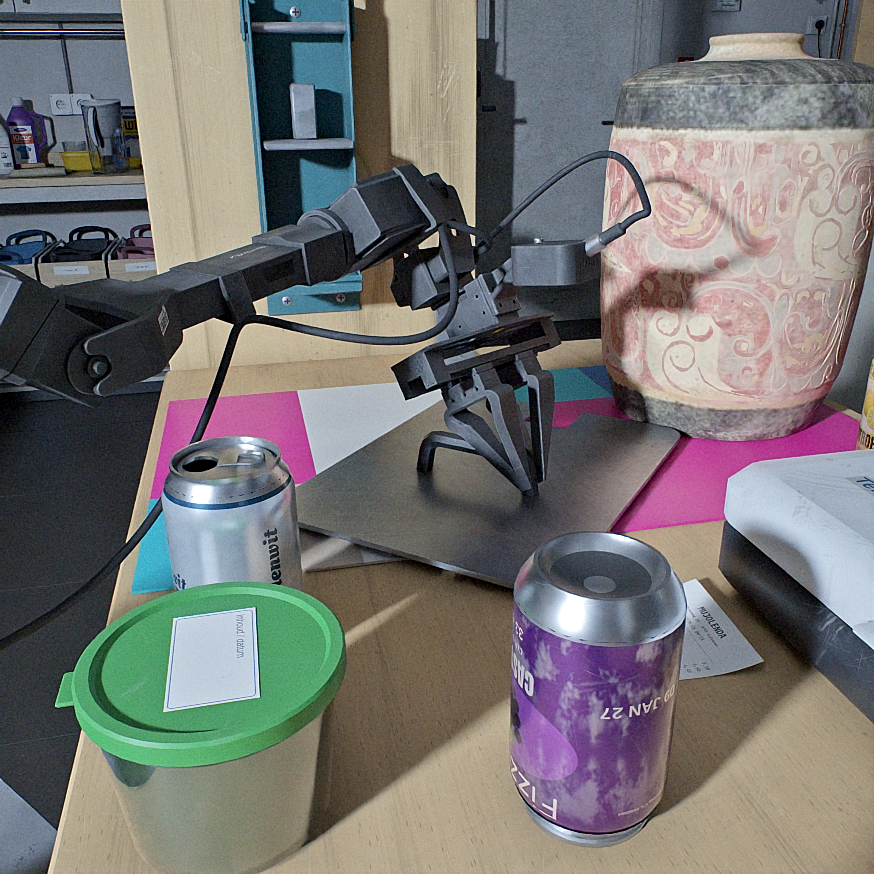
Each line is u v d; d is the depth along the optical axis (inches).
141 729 11.39
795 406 27.71
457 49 34.80
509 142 168.03
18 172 126.59
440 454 26.65
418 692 16.72
